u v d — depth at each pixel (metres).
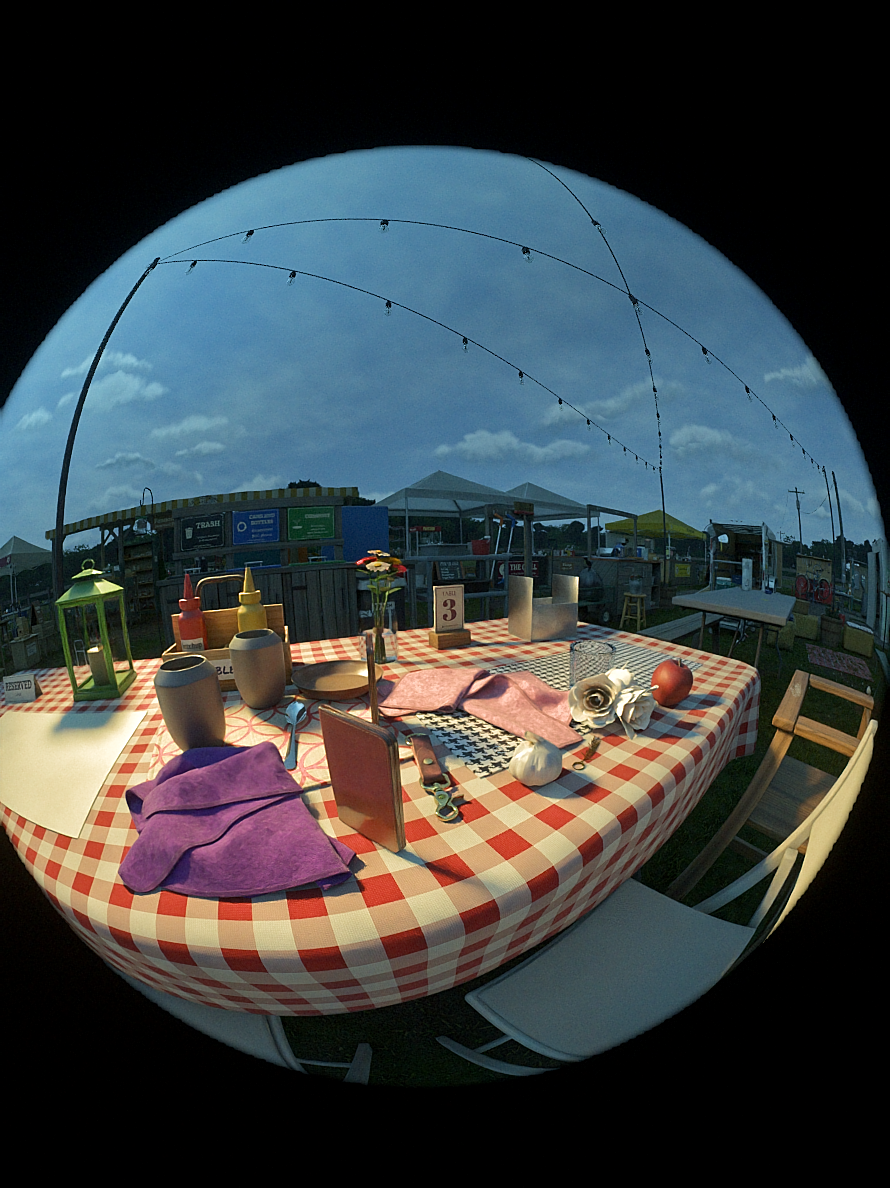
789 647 2.244
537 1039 0.102
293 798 0.245
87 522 3.842
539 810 0.244
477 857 0.199
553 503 8.193
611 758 0.302
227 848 0.170
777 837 0.220
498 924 0.151
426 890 0.169
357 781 0.213
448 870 0.188
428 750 0.335
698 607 1.398
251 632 0.469
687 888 0.367
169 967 0.062
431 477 7.805
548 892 0.167
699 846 0.685
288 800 0.240
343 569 2.648
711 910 0.219
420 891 0.169
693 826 0.795
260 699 0.429
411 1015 0.338
